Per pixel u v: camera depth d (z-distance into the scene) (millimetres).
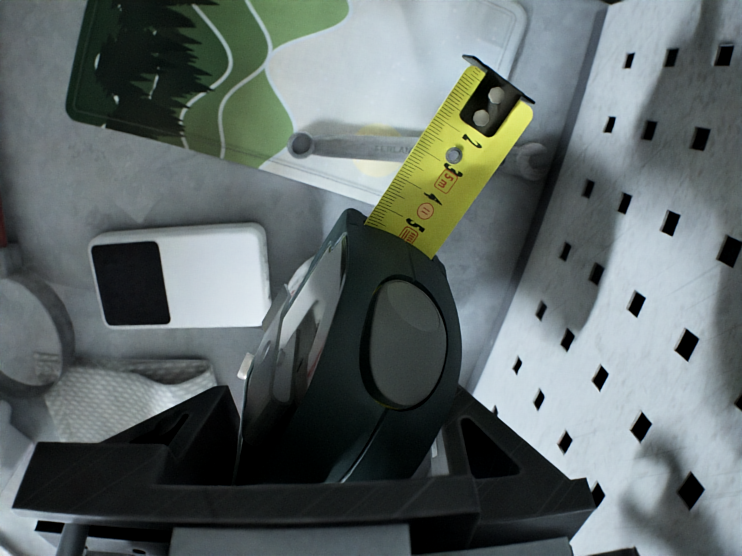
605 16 229
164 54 259
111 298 312
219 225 304
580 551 181
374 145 279
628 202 220
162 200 302
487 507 96
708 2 141
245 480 115
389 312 107
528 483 99
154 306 315
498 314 331
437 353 108
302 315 132
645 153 188
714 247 141
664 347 161
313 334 114
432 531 76
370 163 289
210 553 72
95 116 274
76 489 80
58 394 364
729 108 135
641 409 168
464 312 335
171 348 350
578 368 219
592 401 202
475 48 256
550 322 255
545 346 255
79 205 302
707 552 116
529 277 291
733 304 129
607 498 174
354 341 103
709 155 146
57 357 353
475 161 129
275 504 76
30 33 248
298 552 72
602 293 210
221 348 349
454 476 76
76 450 86
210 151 286
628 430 173
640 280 183
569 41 252
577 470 200
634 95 198
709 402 133
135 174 294
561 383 231
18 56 254
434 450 124
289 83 268
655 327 169
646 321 175
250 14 249
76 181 294
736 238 131
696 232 152
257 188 299
